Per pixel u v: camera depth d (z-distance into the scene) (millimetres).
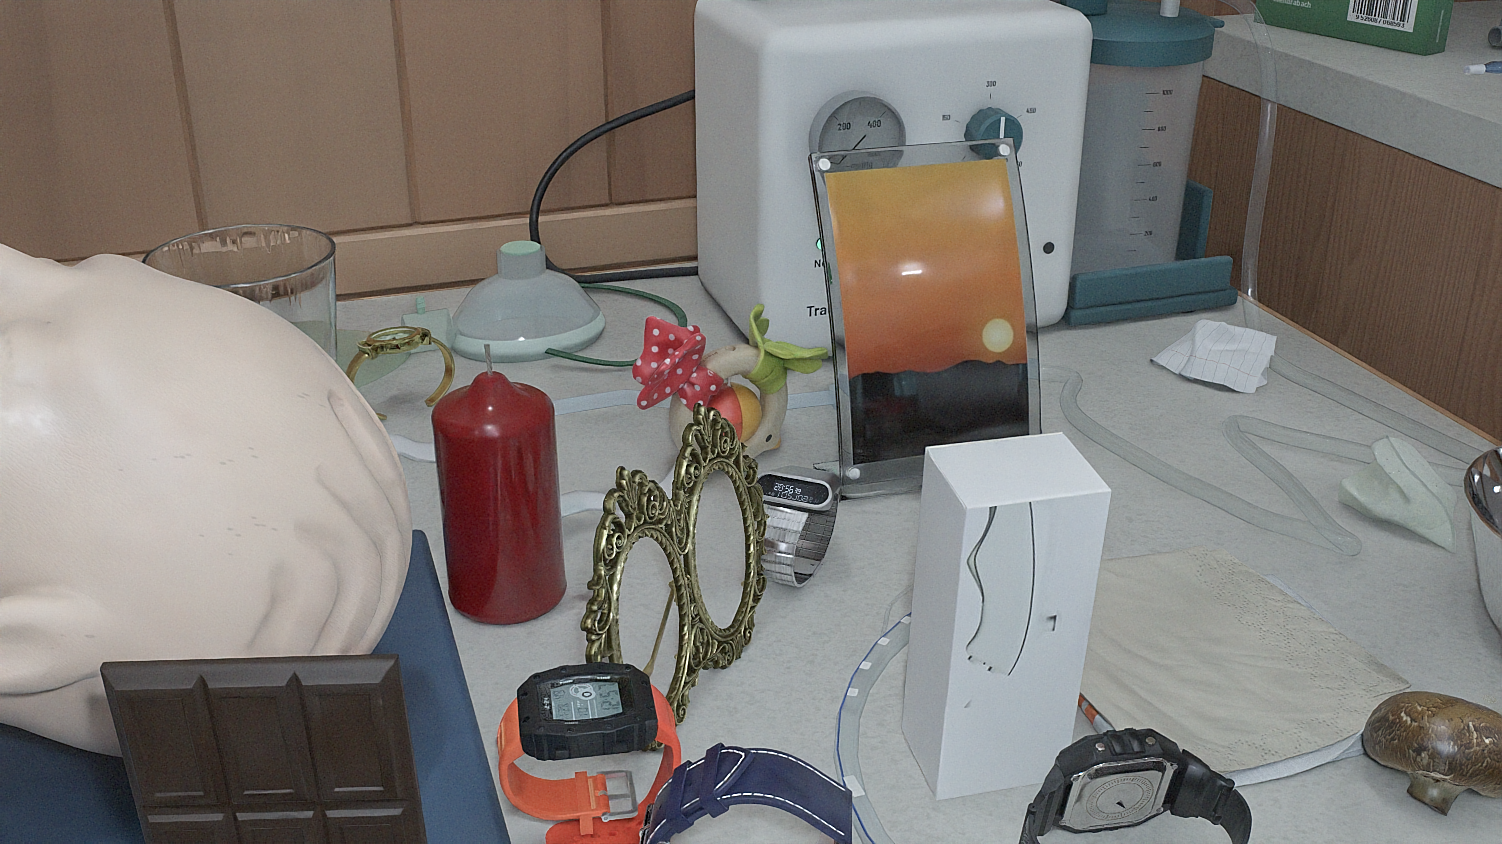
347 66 1018
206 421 465
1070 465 535
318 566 487
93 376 448
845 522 772
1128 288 1005
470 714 590
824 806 484
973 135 900
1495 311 914
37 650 450
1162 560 705
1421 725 550
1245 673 636
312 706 364
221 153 1016
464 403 653
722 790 474
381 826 383
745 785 478
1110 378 937
